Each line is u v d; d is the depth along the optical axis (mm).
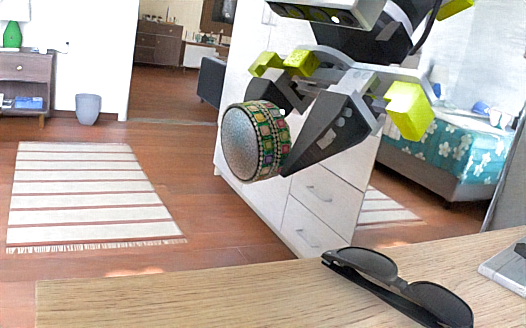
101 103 3369
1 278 1312
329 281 354
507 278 382
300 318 299
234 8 7232
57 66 3113
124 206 2010
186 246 1777
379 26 288
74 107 3283
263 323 287
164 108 4222
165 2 6790
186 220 2008
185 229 1919
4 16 2617
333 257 353
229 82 2439
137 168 2517
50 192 1989
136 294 291
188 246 1780
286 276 350
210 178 2595
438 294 316
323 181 1604
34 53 2686
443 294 319
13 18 2637
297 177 1769
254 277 341
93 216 1854
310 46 303
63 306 262
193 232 1908
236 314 291
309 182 1688
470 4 312
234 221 2091
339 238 1505
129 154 2726
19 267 1393
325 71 297
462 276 396
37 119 3113
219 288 318
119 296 285
